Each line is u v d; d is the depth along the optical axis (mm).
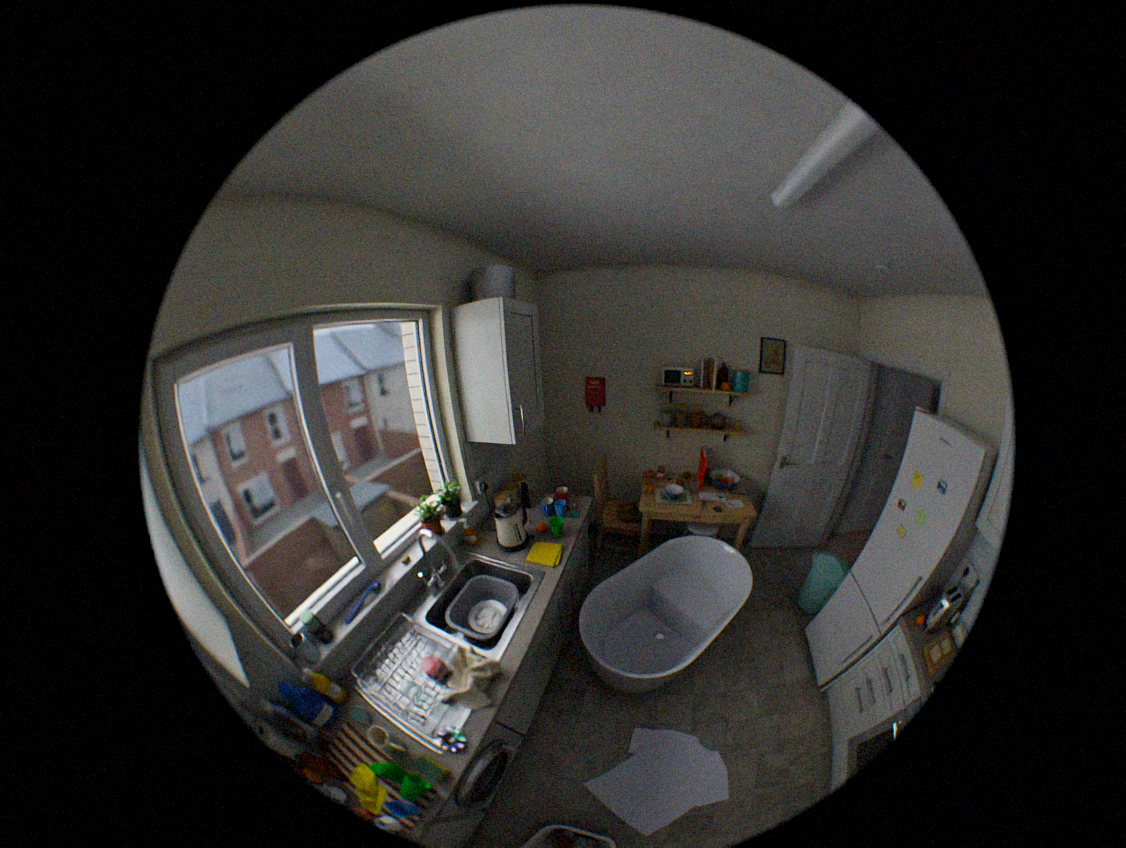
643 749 700
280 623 318
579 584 1757
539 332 2183
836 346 1458
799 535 1958
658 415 2169
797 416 1659
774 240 907
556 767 619
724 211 776
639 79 159
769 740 484
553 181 675
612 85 192
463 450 1356
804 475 1779
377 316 808
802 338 1563
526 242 1299
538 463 2387
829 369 1434
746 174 458
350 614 605
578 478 2603
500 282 1123
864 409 1376
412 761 232
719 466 2167
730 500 1821
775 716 631
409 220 720
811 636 1012
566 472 2615
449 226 911
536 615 904
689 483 2124
